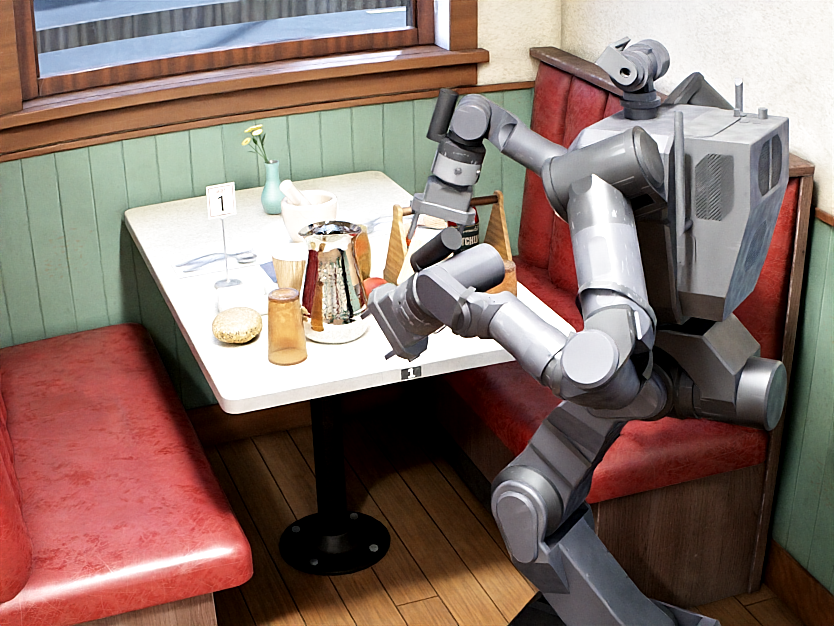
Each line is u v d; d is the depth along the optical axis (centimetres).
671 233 178.3
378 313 189.6
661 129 175.7
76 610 228.2
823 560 275.8
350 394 368.0
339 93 318.8
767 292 254.2
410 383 365.9
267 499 334.4
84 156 302.3
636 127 163.7
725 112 184.0
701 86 195.5
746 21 253.7
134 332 316.8
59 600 226.0
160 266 274.6
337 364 230.3
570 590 230.7
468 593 298.5
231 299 253.4
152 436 269.5
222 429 357.6
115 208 312.8
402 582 302.5
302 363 230.9
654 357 198.0
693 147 171.8
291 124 319.4
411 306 179.5
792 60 242.9
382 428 366.0
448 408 340.0
